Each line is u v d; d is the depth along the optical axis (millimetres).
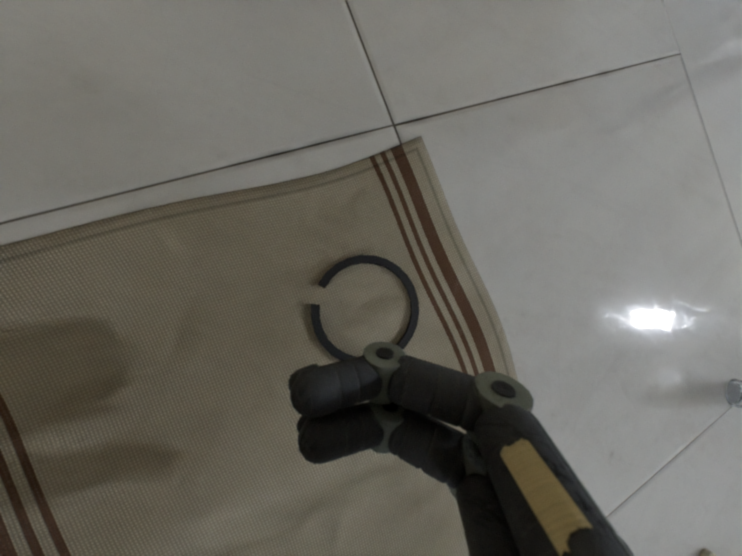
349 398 78
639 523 203
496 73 190
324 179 154
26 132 121
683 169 237
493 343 177
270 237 145
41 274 120
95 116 128
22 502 114
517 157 191
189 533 129
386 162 164
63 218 123
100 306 125
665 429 215
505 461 60
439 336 168
